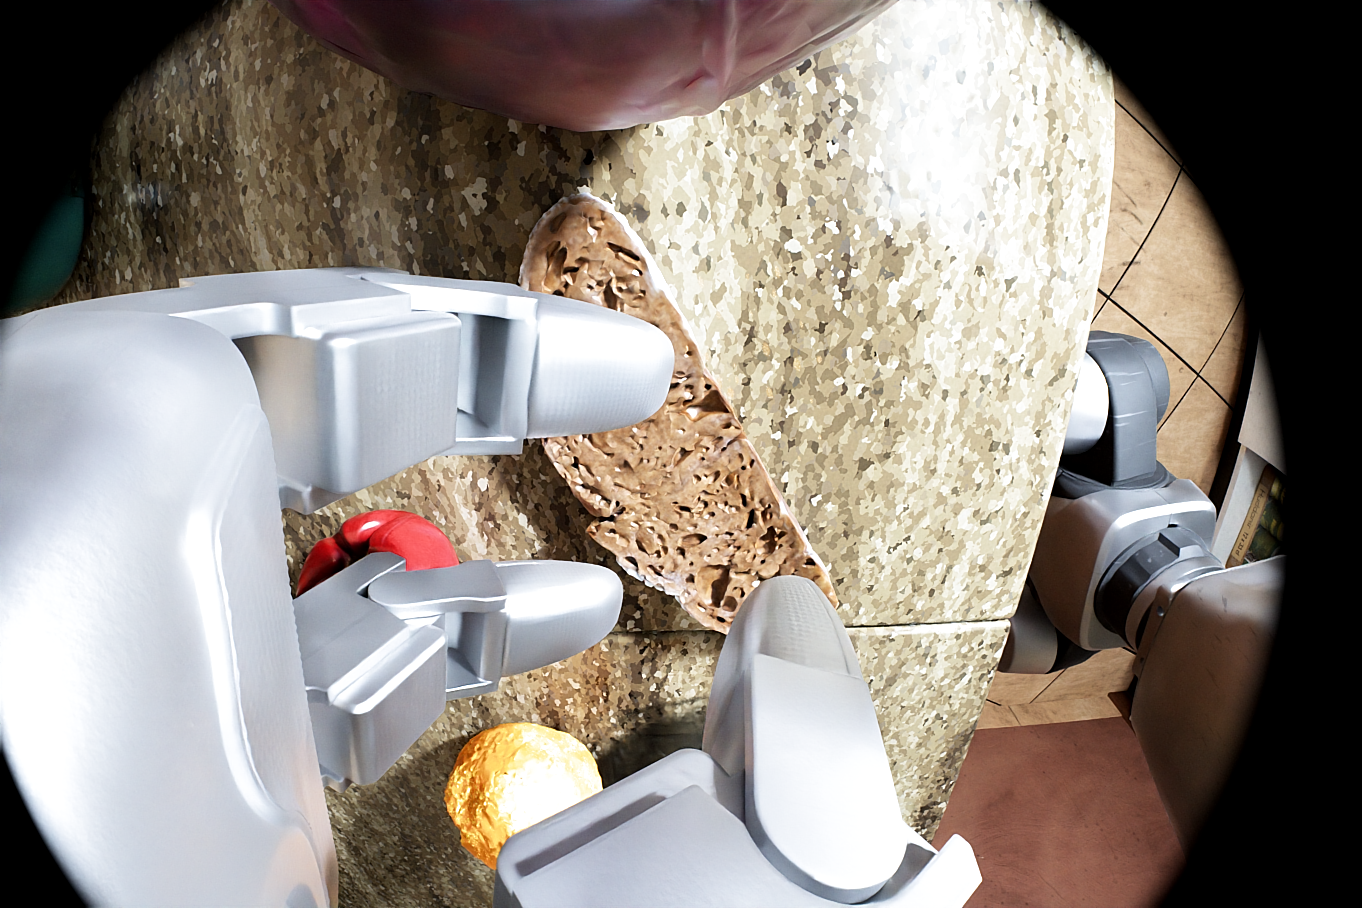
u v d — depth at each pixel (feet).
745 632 0.252
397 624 0.332
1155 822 3.566
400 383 0.231
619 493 0.689
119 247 0.616
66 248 0.570
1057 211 0.546
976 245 0.571
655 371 0.344
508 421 0.313
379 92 0.536
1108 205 0.537
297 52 0.516
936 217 0.562
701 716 0.923
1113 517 1.206
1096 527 1.239
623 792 0.170
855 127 0.529
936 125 0.520
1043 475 0.690
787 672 0.213
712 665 0.871
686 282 0.613
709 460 0.665
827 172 0.551
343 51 0.272
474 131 0.552
